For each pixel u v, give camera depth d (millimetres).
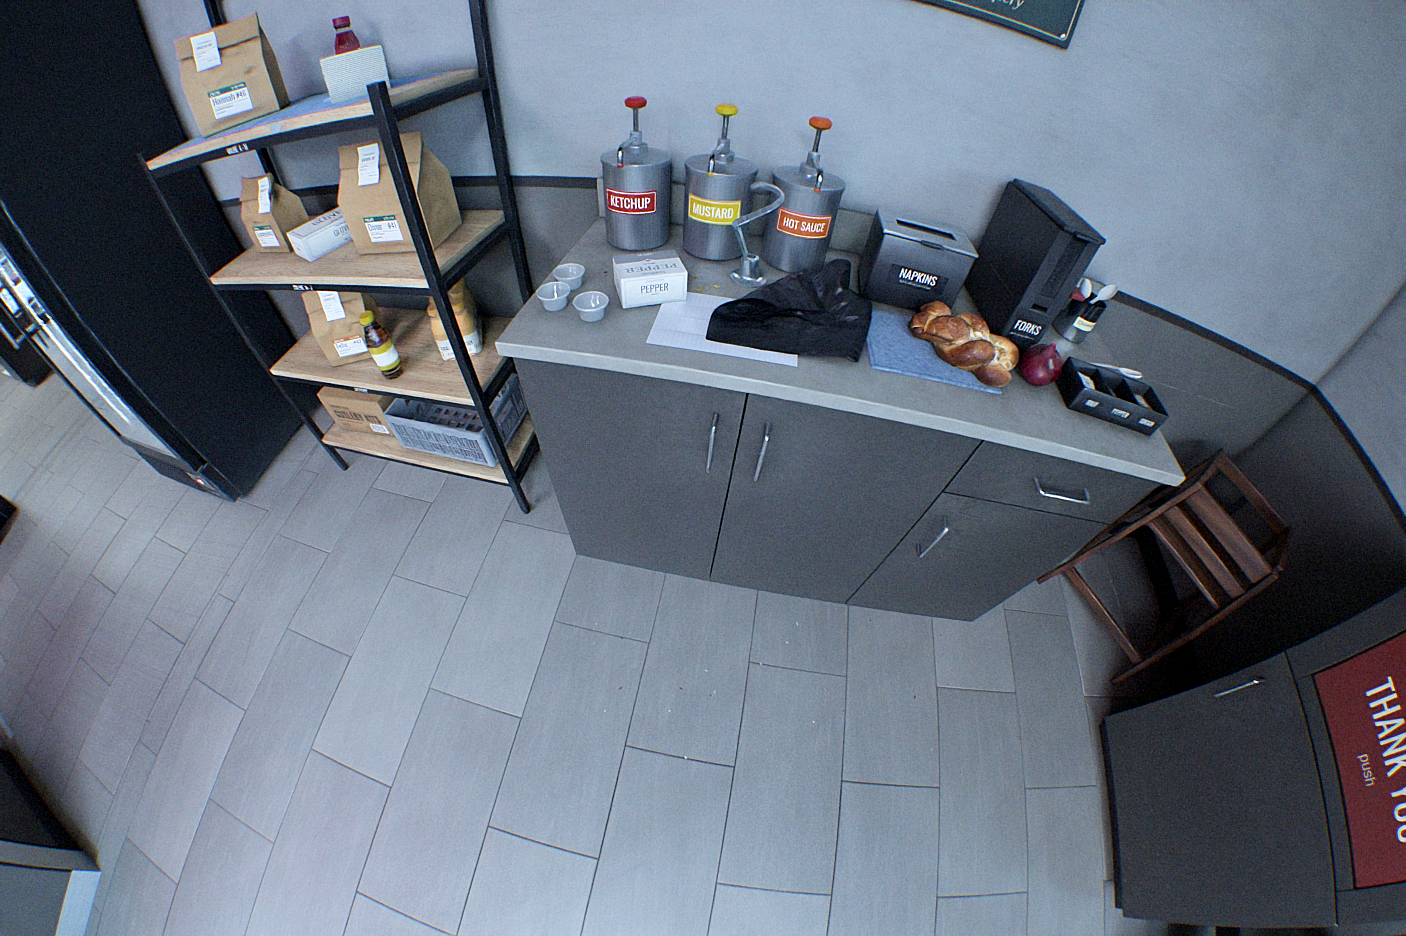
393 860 868
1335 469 753
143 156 590
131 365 918
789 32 680
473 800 999
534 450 1522
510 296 1310
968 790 1062
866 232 960
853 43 673
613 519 1154
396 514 1517
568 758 1096
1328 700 444
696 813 1032
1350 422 704
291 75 776
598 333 740
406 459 1436
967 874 917
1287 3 277
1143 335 964
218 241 1124
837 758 1130
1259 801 516
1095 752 1099
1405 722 262
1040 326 750
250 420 1447
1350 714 385
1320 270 613
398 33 721
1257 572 791
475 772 1045
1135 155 658
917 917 857
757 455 856
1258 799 520
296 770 956
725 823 1020
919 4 587
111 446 1581
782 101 790
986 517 873
